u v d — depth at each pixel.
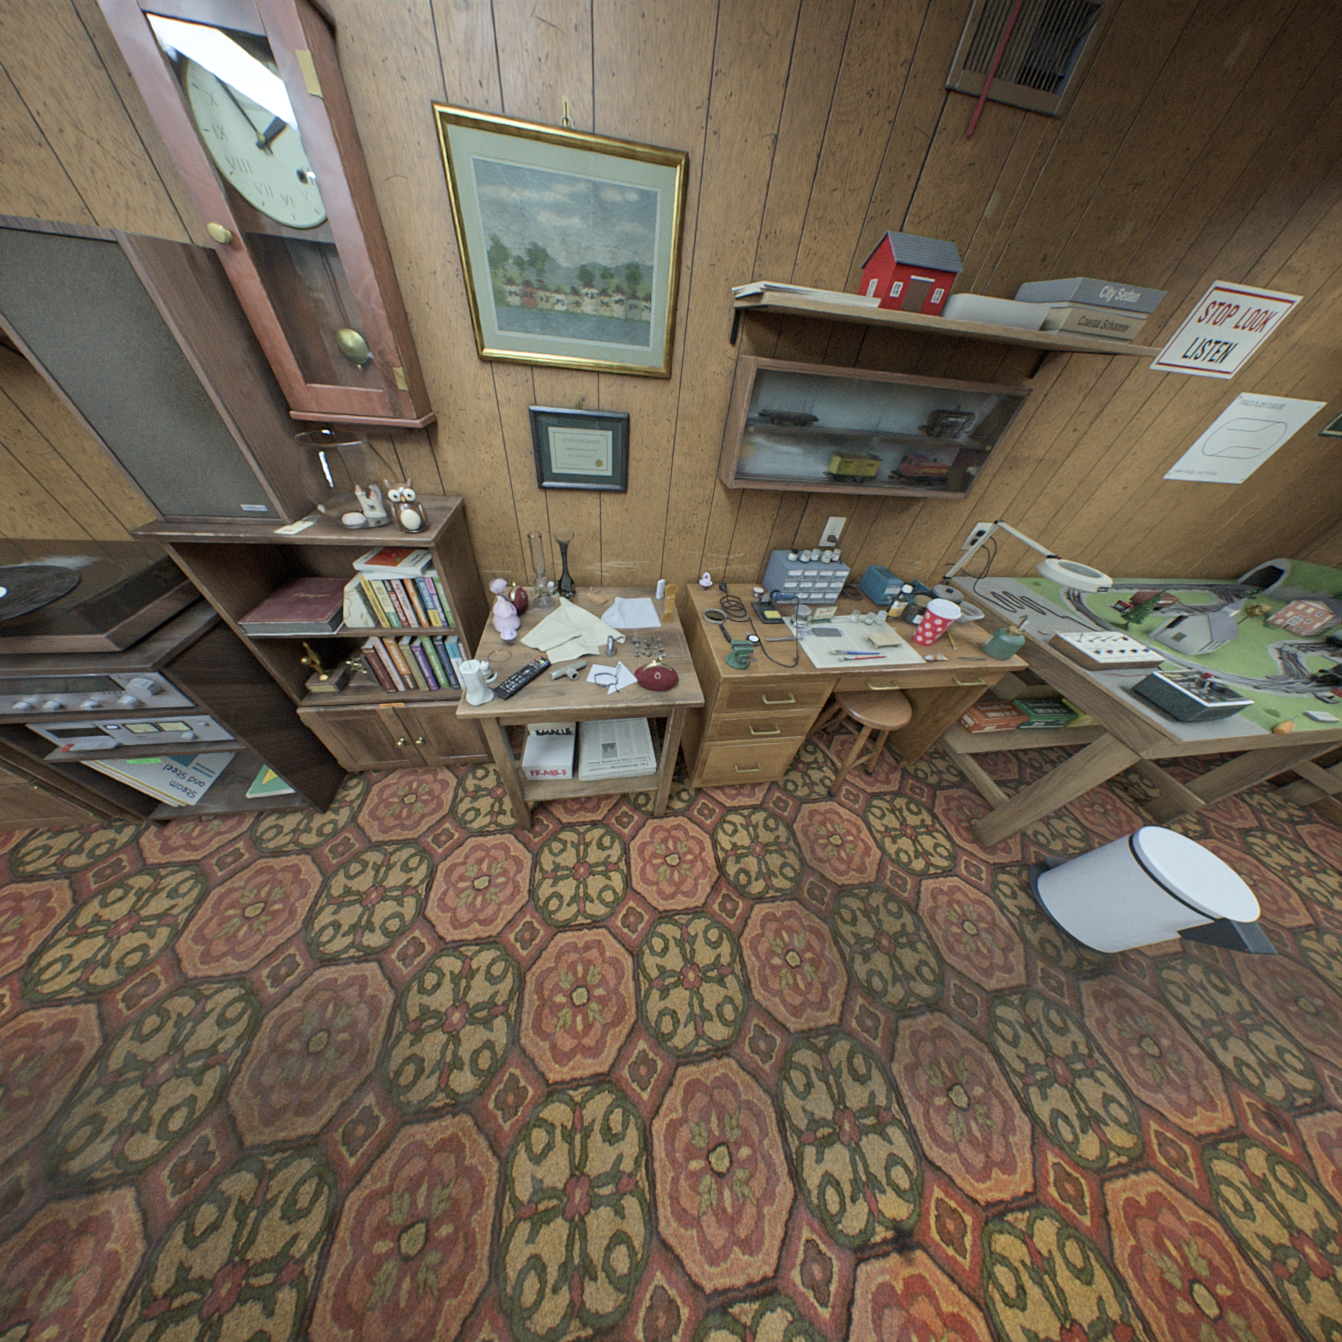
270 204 0.704
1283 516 1.699
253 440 0.806
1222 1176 0.948
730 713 1.229
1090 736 1.788
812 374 1.064
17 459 0.955
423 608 1.104
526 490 1.173
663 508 1.272
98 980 1.032
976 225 0.915
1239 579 1.877
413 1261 0.769
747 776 1.525
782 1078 1.008
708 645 1.202
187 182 0.646
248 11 0.557
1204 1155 0.972
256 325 0.770
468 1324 0.726
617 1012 1.076
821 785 1.700
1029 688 1.834
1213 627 1.263
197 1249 0.758
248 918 1.162
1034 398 1.204
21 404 0.888
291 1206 0.803
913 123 0.796
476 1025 1.031
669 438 1.132
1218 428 1.364
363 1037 0.996
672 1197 0.854
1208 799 1.568
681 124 0.755
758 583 1.536
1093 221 0.941
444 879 1.288
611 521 1.277
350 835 1.366
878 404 1.140
